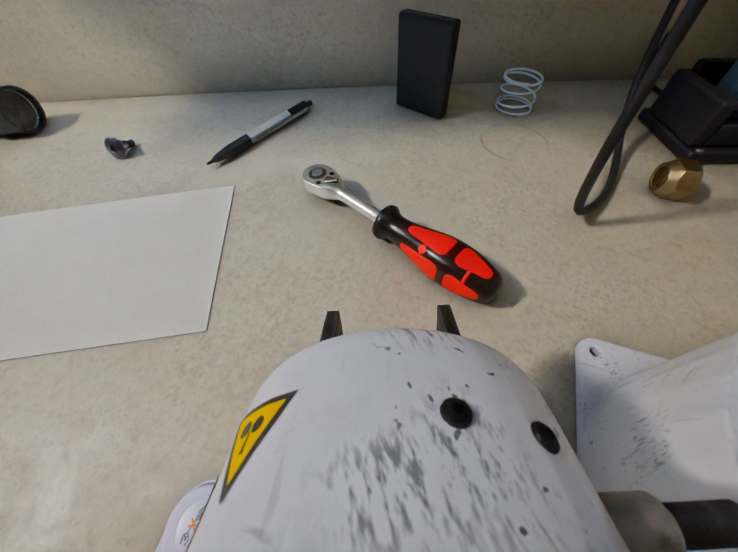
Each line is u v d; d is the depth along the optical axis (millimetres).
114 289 195
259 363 163
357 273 196
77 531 123
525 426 51
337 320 98
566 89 335
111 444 142
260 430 54
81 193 257
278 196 244
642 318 170
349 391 54
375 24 307
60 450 141
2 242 224
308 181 221
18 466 137
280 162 271
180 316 181
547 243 205
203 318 180
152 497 129
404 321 175
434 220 222
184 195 248
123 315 183
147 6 294
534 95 301
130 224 230
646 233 207
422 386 53
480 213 224
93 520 125
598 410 134
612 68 339
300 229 221
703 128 231
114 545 120
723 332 164
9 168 284
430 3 293
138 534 122
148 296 191
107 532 123
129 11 297
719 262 191
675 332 165
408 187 245
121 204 244
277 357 165
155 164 277
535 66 339
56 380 161
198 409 150
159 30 311
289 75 348
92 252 215
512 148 271
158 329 177
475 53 329
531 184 242
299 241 214
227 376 160
